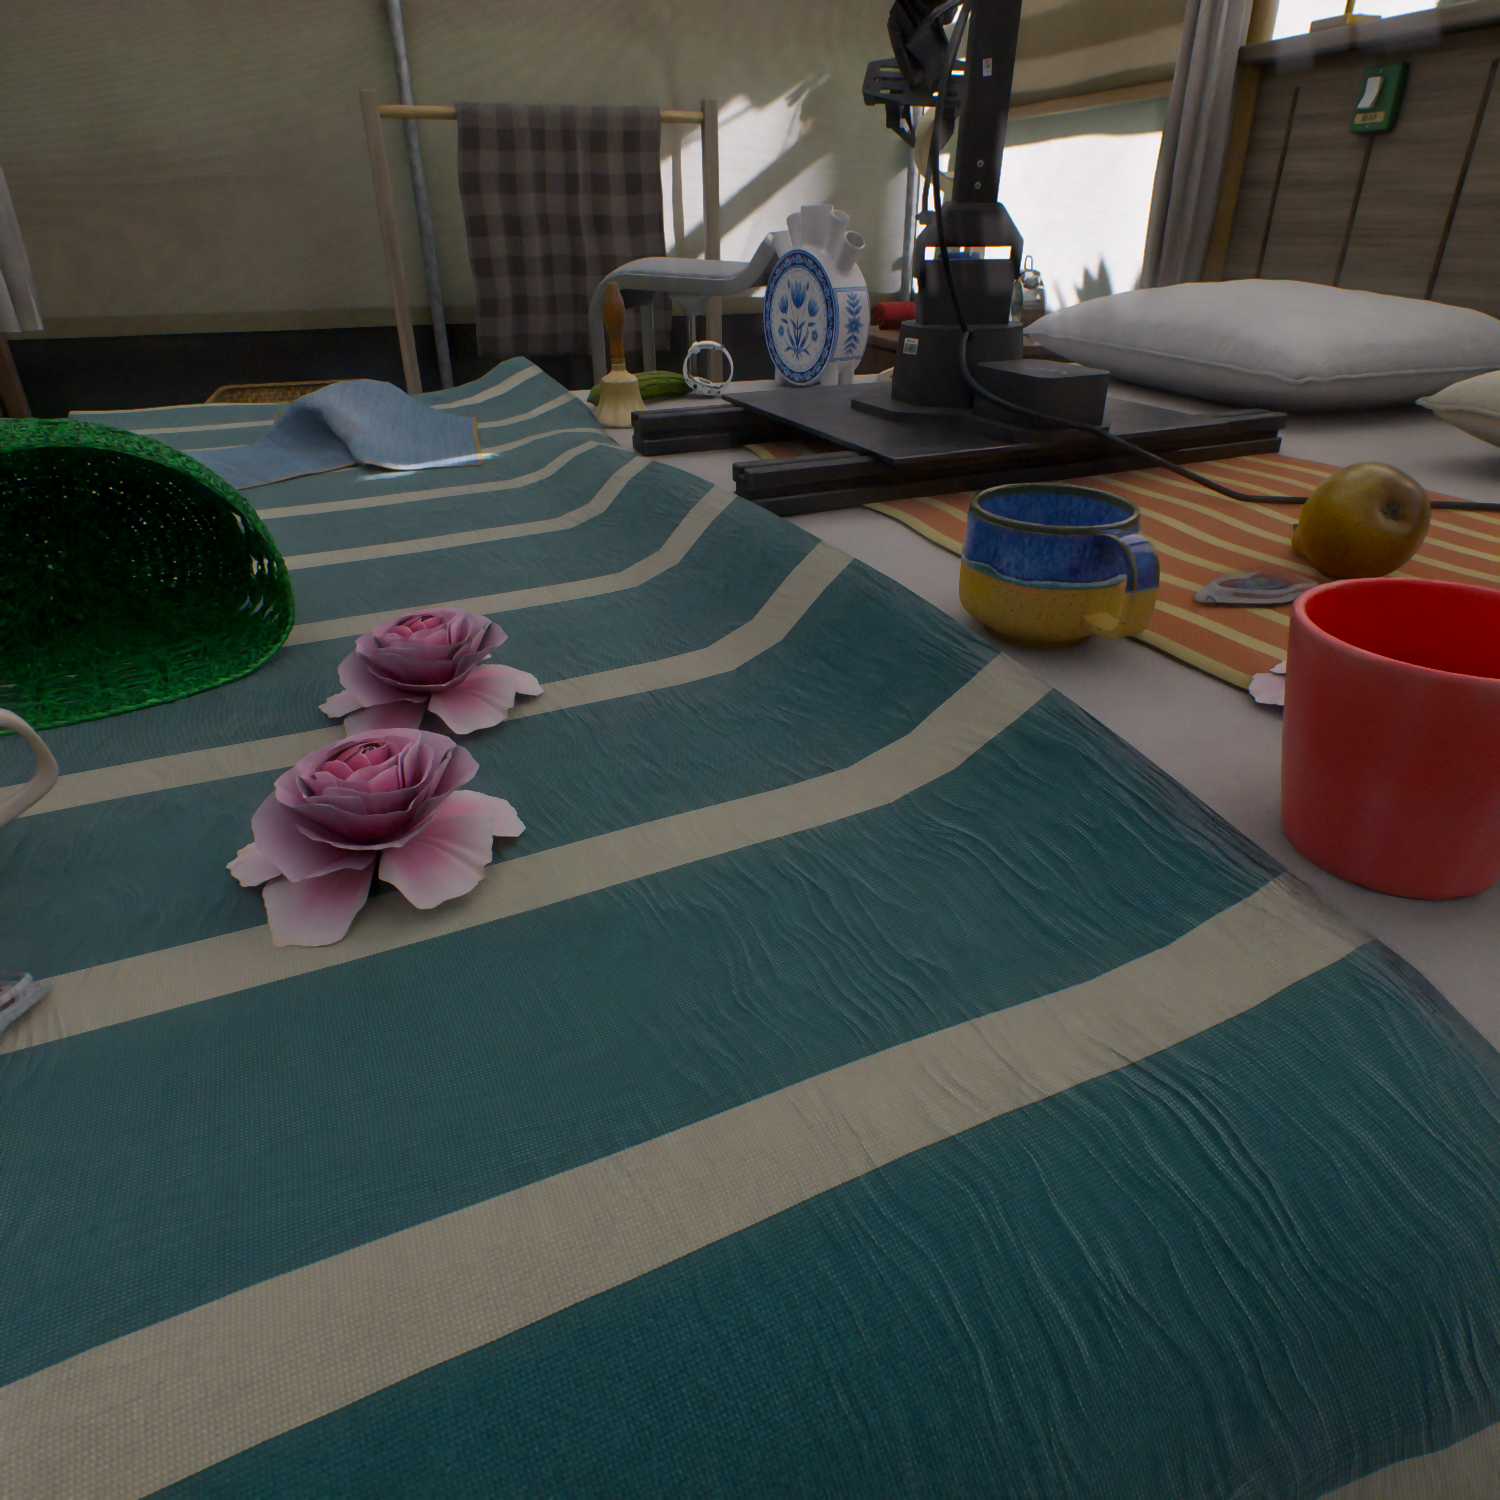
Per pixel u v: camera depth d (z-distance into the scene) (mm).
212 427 1213
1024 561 554
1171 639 595
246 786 446
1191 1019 306
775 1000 319
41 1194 258
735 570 621
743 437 1102
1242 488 921
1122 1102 281
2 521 591
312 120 2415
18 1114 283
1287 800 400
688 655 571
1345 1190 258
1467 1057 290
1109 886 364
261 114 2382
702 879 381
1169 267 1752
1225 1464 238
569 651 580
